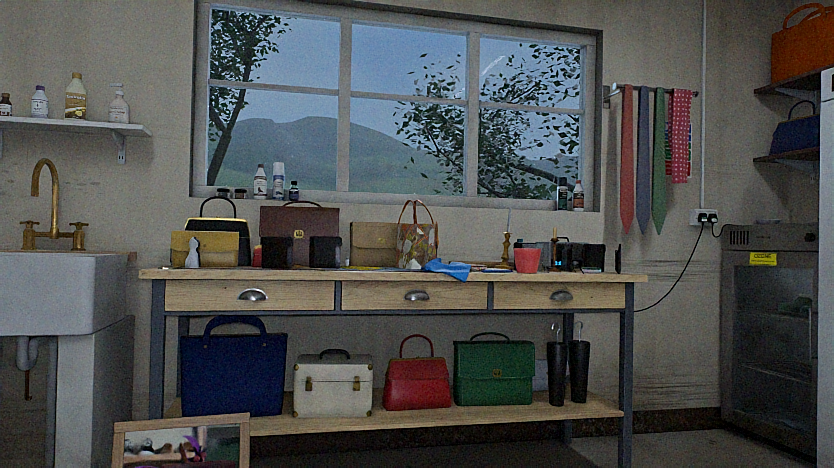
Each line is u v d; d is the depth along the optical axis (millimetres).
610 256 2904
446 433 2683
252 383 2100
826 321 2275
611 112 2914
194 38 2492
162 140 2426
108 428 2060
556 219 2838
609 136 2910
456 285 2120
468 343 2329
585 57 2966
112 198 2379
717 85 3060
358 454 2555
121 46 2393
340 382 2126
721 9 3071
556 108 2931
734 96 3084
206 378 2055
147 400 2402
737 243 2912
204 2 2534
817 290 2468
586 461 2528
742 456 2630
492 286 2153
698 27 3037
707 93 3046
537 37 2895
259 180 2526
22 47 2309
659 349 2963
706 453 2660
